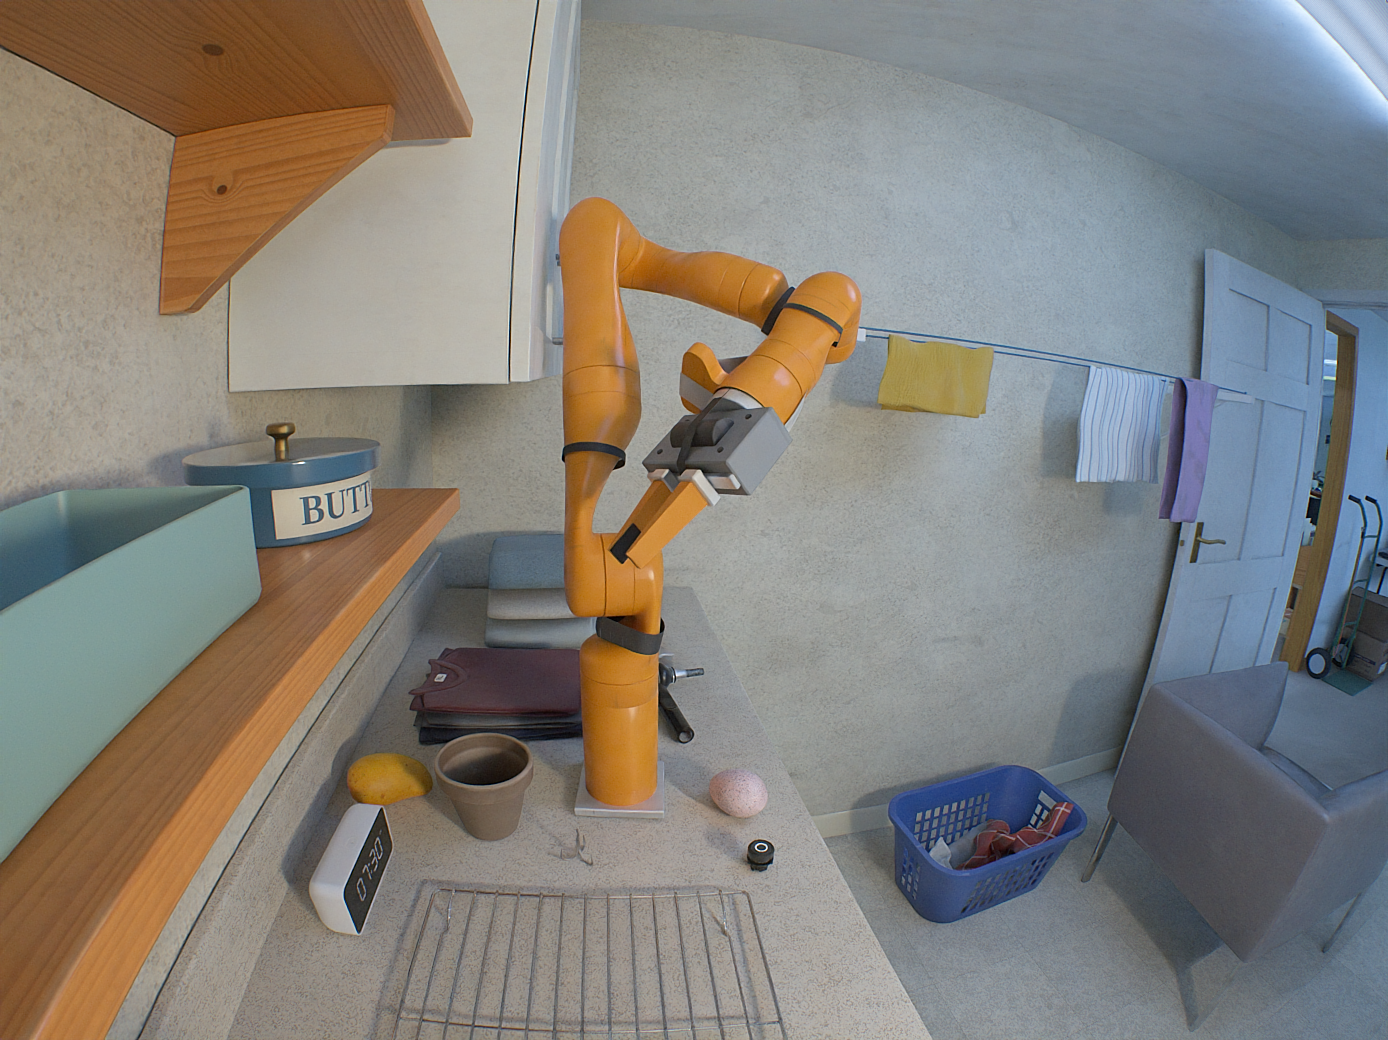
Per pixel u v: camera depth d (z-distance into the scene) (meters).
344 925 0.449
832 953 0.503
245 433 0.531
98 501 0.217
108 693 0.126
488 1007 0.414
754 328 1.475
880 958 0.493
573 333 0.694
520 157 0.514
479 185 0.500
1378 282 1.448
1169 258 1.680
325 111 0.357
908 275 1.519
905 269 1.514
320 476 0.332
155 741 0.134
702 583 1.591
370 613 0.286
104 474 0.311
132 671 0.140
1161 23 0.857
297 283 0.483
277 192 0.363
